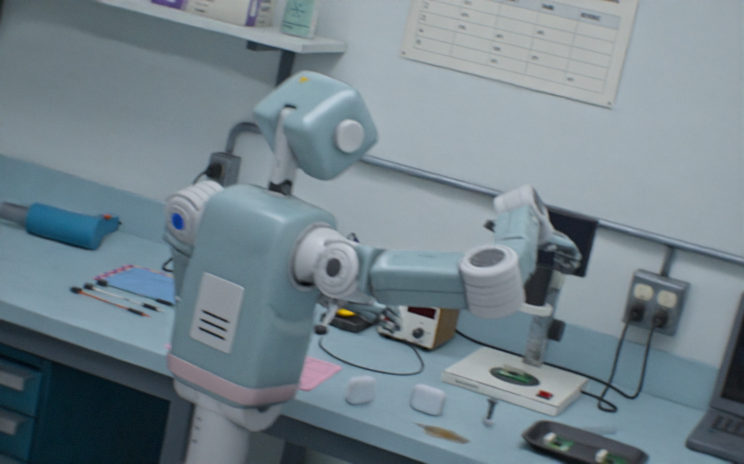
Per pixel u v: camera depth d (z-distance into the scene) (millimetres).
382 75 3142
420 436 2481
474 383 2770
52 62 3427
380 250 2177
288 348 2260
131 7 3083
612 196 2996
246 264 2215
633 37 2944
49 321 2697
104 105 3391
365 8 3138
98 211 3404
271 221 2197
